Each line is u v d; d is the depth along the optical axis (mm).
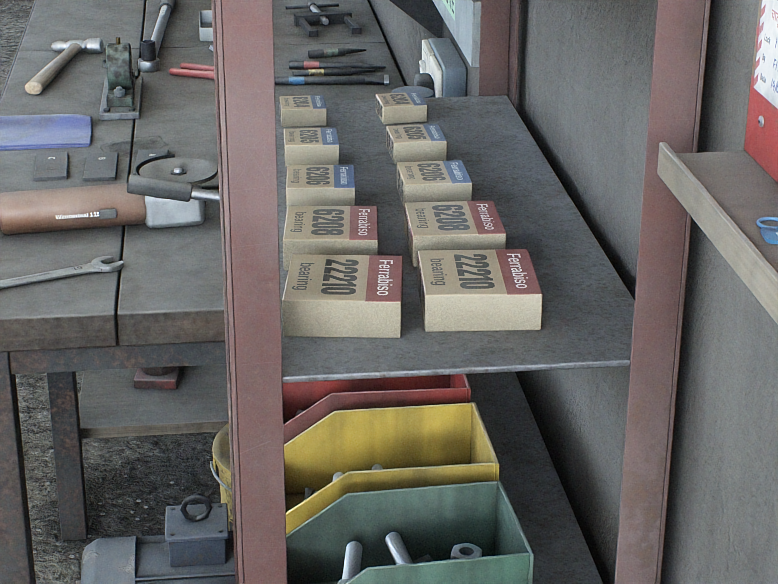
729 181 1031
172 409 3218
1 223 2295
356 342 1314
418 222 1478
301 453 1681
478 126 1839
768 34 994
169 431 3172
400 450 1695
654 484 1332
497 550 1558
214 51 1854
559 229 1547
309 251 1442
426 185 1582
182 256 2255
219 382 3328
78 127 2761
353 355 1292
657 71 1185
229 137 1167
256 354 1240
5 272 2200
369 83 3031
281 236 1527
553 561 1593
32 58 3183
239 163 1176
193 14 3516
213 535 2526
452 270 1367
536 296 1324
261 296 1221
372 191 1641
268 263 1210
